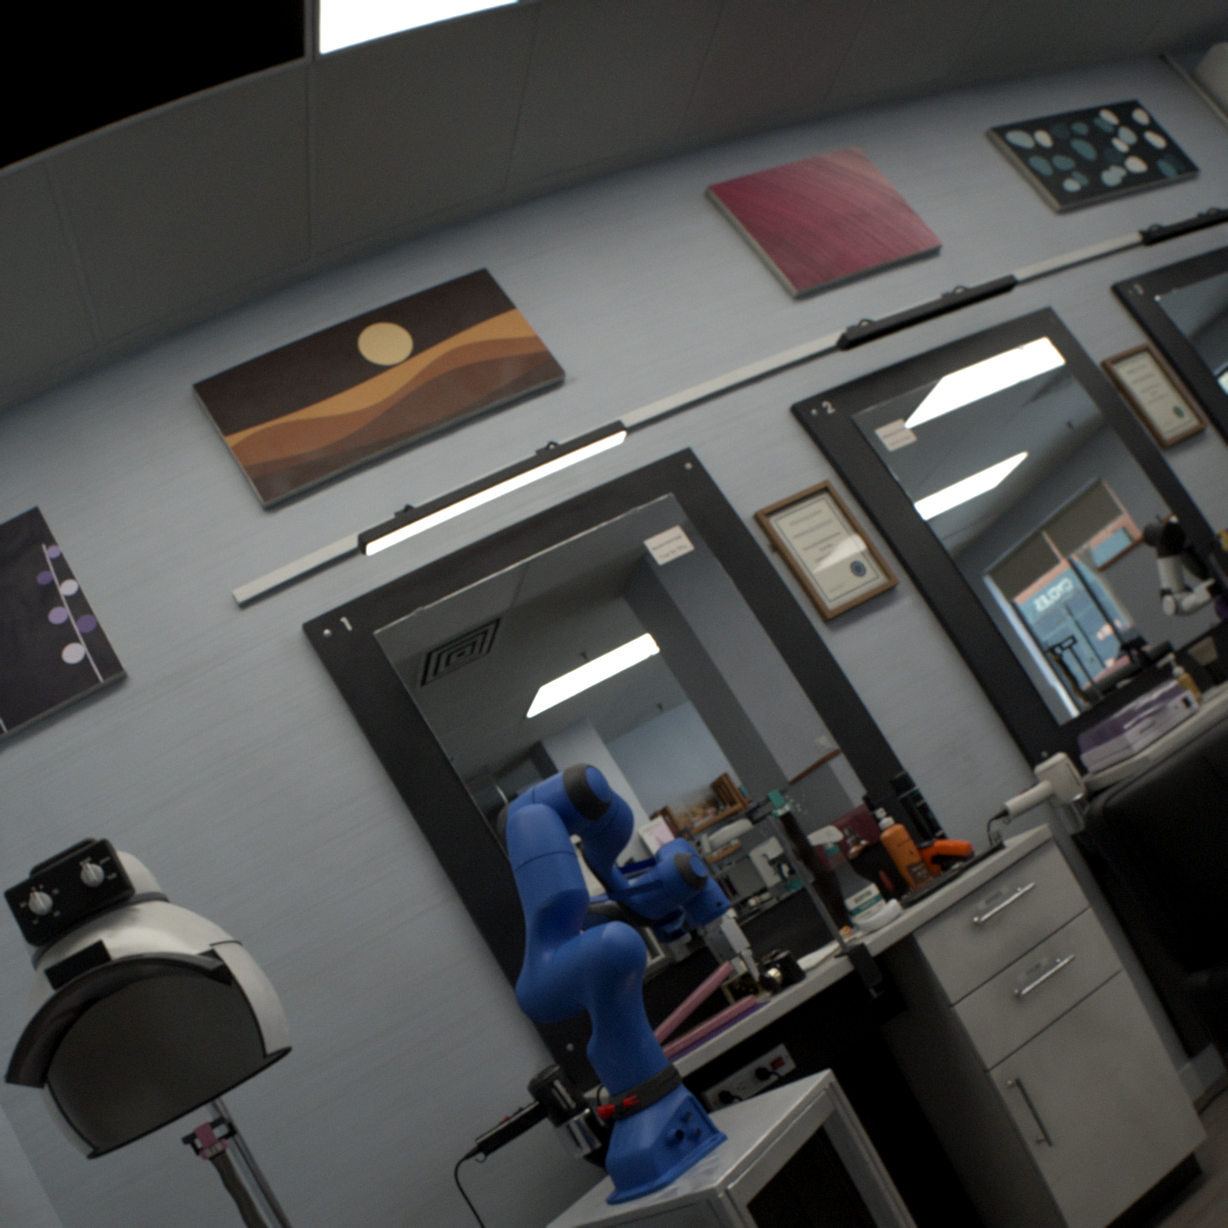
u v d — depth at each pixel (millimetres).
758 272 2559
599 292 2510
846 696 2326
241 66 1756
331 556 2317
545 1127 2154
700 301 2527
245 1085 2134
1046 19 2548
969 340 2540
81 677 2225
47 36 1496
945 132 2731
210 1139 1473
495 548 2333
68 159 1784
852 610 2395
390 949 2197
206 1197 2093
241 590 2291
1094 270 2673
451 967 2198
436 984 2190
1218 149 2867
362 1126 2134
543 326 2480
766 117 2603
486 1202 2123
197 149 1918
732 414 2469
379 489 2372
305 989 2173
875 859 2264
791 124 2674
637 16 2049
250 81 1800
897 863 2179
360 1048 2160
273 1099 2133
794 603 2357
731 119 2558
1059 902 1931
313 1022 2163
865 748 2307
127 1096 1652
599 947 1531
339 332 2408
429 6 1799
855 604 2372
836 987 2033
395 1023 2172
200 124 1859
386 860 2227
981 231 2659
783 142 2662
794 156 2654
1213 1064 2266
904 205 2614
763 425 2469
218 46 1686
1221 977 893
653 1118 1526
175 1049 1701
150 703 2255
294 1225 2094
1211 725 960
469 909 2192
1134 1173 1850
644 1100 1544
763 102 2533
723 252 2563
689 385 2476
